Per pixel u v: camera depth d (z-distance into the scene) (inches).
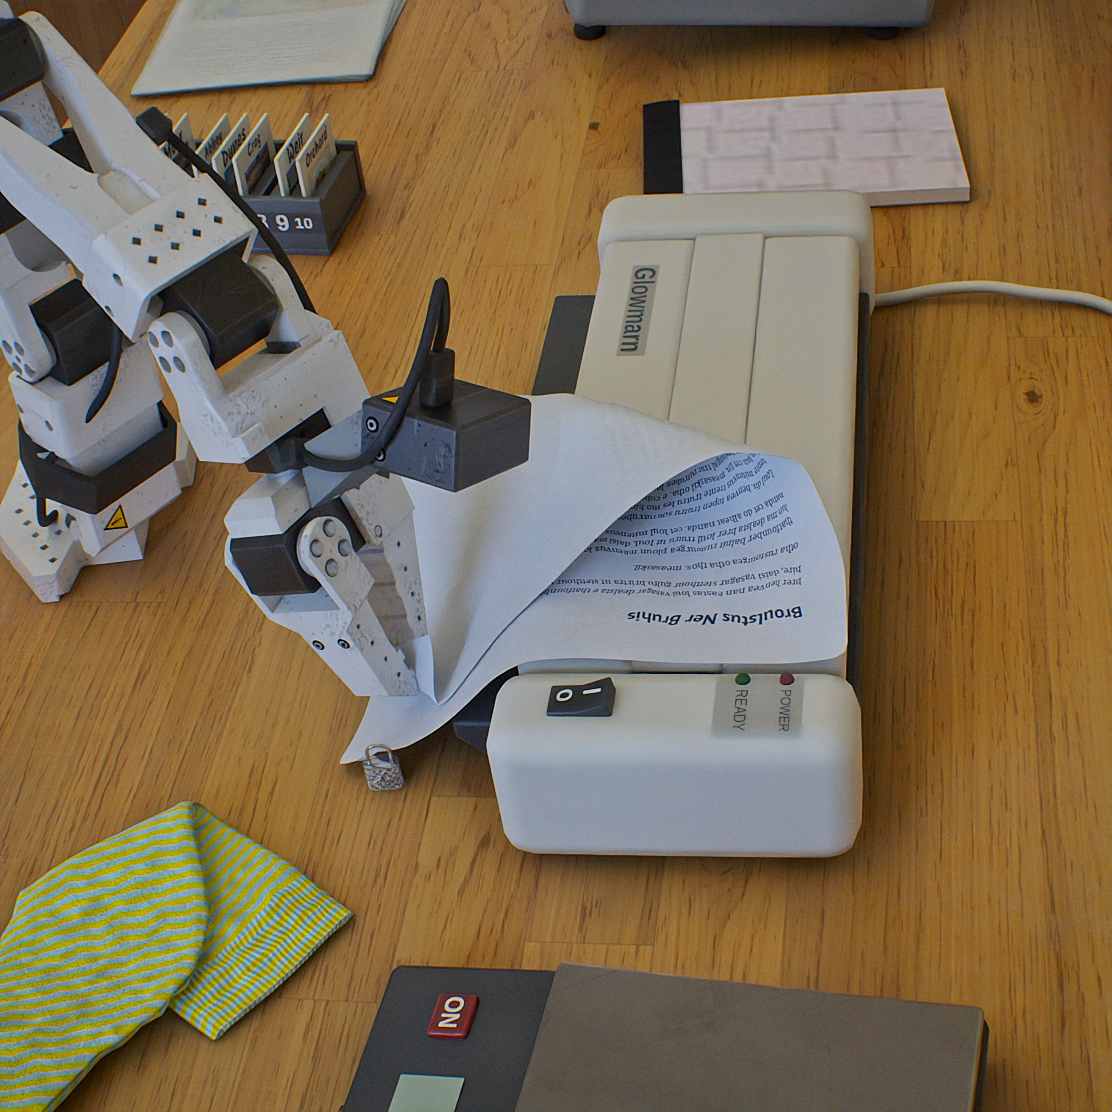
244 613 33.08
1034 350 36.52
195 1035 26.49
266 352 28.56
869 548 32.77
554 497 29.78
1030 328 37.06
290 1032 26.40
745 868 27.85
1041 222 39.85
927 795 28.52
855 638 29.28
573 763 26.63
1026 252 39.05
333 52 48.52
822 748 26.01
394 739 29.71
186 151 28.47
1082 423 34.73
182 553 34.45
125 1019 26.12
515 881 28.09
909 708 29.89
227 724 31.09
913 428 35.09
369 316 39.56
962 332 37.17
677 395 32.17
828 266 34.60
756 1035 24.14
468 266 40.61
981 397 35.58
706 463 29.60
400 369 38.04
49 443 31.35
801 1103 23.31
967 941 26.44
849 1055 23.76
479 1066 24.66
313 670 31.85
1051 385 35.65
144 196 27.72
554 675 27.54
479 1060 24.73
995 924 26.60
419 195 43.03
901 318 37.71
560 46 47.91
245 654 32.30
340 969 27.16
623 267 35.31
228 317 26.98
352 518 28.60
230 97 47.68
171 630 32.93
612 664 27.71
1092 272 38.30
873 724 29.72
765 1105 23.34
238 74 48.16
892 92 43.80
